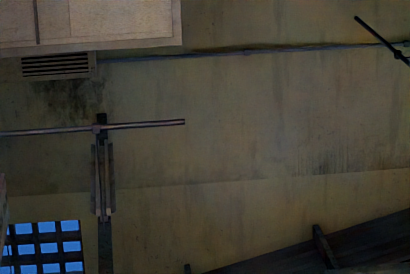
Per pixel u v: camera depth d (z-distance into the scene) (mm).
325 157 8070
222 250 8268
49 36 5154
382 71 7860
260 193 8121
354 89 7889
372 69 7846
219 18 7573
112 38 5194
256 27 7628
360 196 8228
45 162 7833
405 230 7973
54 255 8251
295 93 7849
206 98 7787
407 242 7783
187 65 7677
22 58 6399
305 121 7941
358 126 8005
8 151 7769
